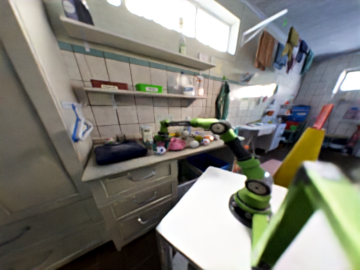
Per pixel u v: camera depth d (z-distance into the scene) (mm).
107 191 560
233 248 354
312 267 313
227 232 400
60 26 621
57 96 444
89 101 795
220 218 450
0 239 467
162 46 923
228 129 409
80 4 575
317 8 1282
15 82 358
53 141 447
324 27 1580
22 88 369
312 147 941
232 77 1488
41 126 421
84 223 631
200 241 372
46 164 465
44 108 404
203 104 1376
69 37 651
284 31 1667
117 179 559
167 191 802
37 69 367
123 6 725
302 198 167
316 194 122
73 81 719
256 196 395
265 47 1364
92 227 665
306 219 173
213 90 1386
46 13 571
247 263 320
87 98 783
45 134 433
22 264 541
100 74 777
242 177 718
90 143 804
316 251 348
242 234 394
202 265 315
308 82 2863
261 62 1428
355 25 1539
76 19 579
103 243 748
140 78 916
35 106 391
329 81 2598
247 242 370
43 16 517
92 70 749
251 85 1780
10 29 319
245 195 420
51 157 466
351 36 1772
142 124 1054
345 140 2588
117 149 675
